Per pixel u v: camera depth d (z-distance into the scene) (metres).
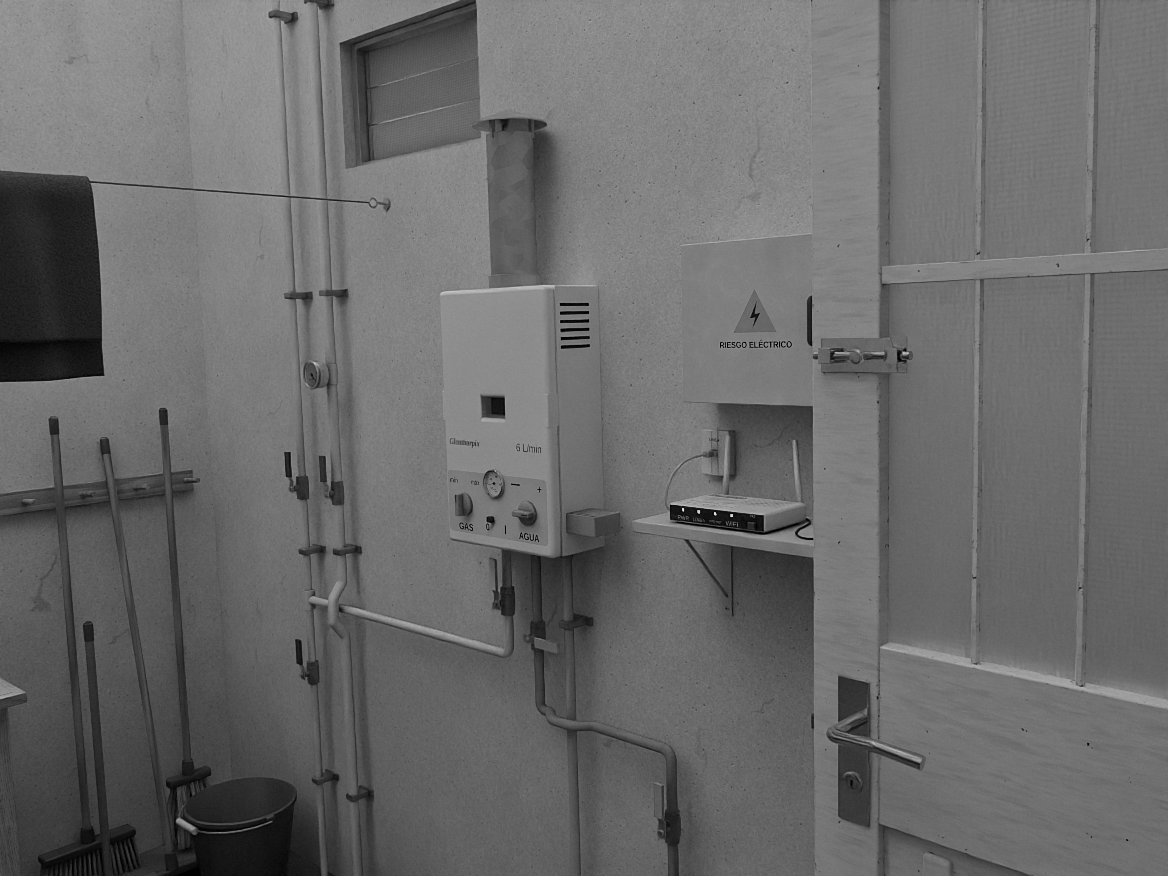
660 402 2.018
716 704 1.996
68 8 2.868
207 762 3.280
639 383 2.048
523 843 2.413
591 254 2.101
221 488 3.208
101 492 2.982
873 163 1.203
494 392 2.110
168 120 3.085
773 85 1.786
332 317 2.655
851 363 1.245
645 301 2.019
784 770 1.905
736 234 1.865
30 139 2.816
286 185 2.725
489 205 2.112
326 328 2.651
